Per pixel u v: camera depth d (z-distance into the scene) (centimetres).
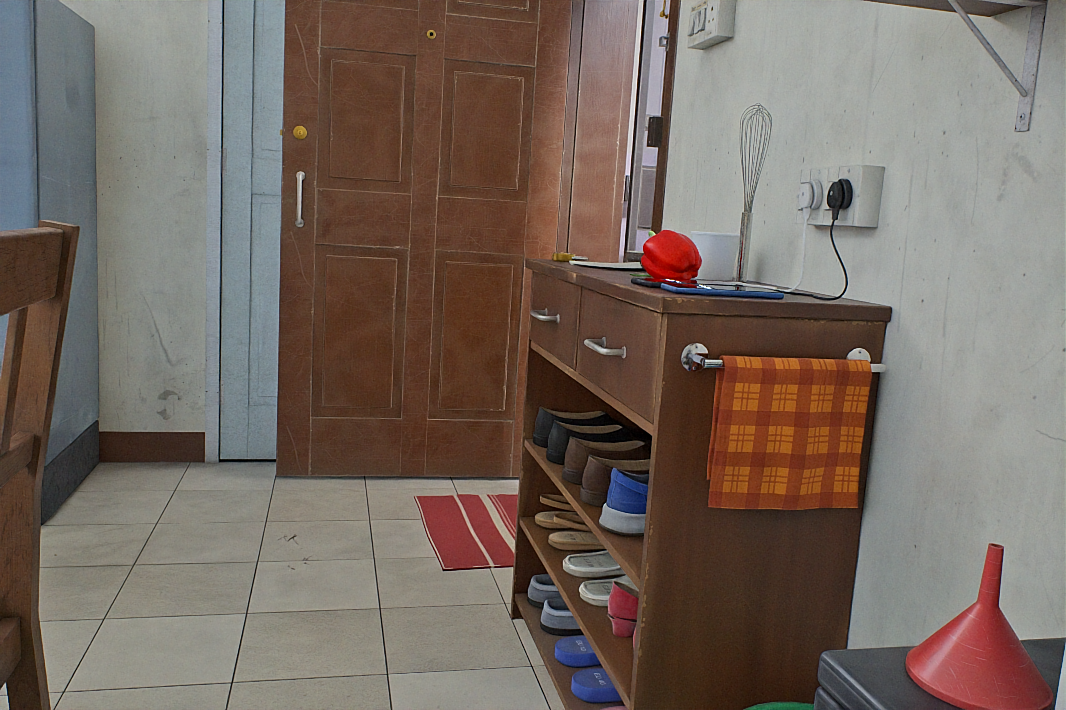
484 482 308.4
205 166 296.0
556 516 185.3
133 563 223.0
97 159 288.4
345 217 286.7
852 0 133.8
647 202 306.5
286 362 290.6
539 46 289.4
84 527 244.6
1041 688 52.6
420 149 287.6
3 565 106.0
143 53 286.4
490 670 181.7
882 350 123.4
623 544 137.2
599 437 179.8
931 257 114.6
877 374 123.8
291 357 290.7
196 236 298.9
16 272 87.1
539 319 171.2
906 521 118.0
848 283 132.8
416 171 288.5
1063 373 93.5
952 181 111.1
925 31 117.0
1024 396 98.6
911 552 116.9
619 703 160.2
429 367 299.7
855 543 127.6
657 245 139.6
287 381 291.7
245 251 304.3
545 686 176.8
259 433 315.3
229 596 207.9
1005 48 102.9
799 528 125.1
